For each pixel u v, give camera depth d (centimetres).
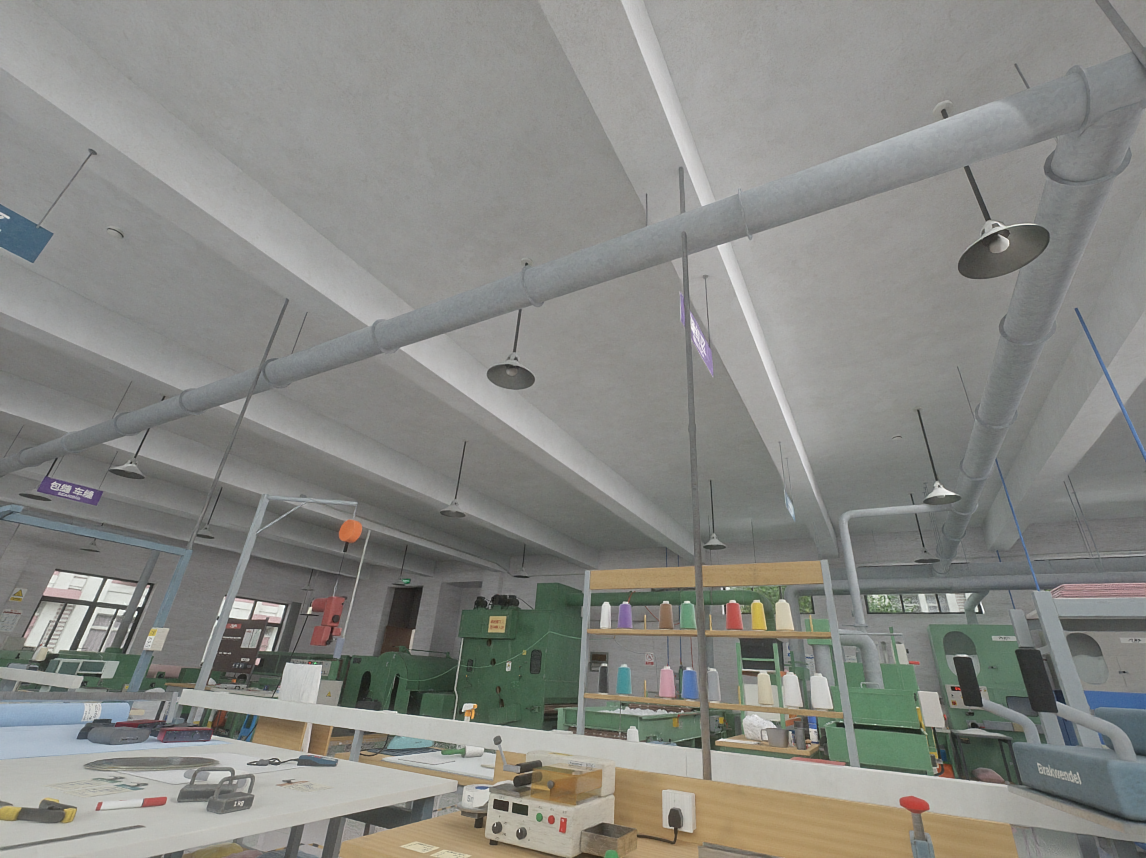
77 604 1156.5
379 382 578.5
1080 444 522.9
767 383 451.2
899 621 932.4
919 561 765.4
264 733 306.3
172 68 280.0
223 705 289.9
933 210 334.8
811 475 701.3
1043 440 561.0
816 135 294.0
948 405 555.5
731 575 197.3
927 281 392.1
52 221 386.0
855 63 259.3
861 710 448.3
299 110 297.5
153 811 123.7
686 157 270.4
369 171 331.7
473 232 373.0
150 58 275.9
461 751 251.2
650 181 275.4
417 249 391.3
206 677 316.4
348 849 125.1
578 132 300.2
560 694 935.8
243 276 429.9
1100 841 517.9
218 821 119.2
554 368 532.1
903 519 920.5
